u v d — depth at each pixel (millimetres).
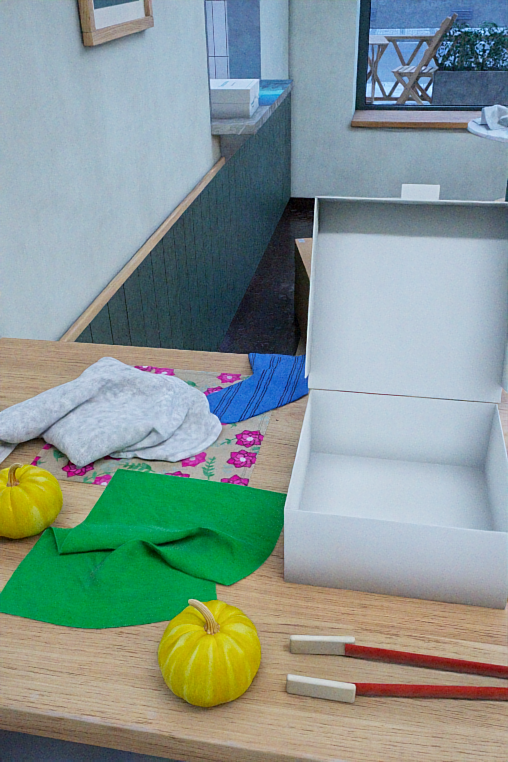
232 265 3034
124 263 1806
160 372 1098
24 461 914
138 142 1839
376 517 801
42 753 877
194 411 961
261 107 2782
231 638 592
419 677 629
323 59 4184
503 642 658
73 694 623
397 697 613
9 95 1211
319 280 838
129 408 941
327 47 4146
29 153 1292
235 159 2932
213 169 2574
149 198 1956
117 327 1756
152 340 2035
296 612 694
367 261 824
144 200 1918
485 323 811
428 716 597
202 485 860
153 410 930
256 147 3362
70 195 1471
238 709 607
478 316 811
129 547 741
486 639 661
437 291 815
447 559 670
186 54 2194
